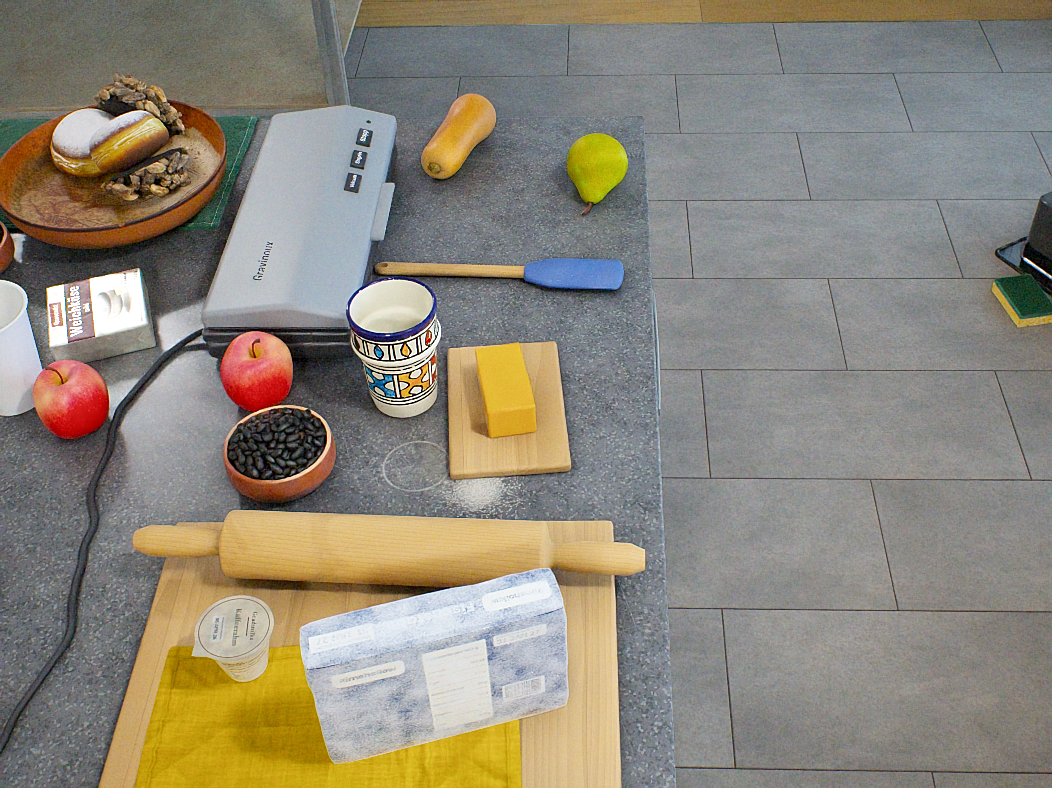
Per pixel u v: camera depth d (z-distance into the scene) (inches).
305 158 53.54
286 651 37.60
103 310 49.12
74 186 56.25
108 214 54.61
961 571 83.77
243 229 50.29
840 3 143.82
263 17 126.58
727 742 75.07
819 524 87.21
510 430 44.11
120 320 48.60
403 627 32.15
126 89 54.58
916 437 92.99
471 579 37.98
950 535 86.07
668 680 37.29
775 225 112.89
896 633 80.34
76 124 55.78
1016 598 81.99
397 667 32.24
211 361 48.52
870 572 83.99
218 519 42.56
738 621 81.49
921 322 102.48
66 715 37.10
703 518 87.99
